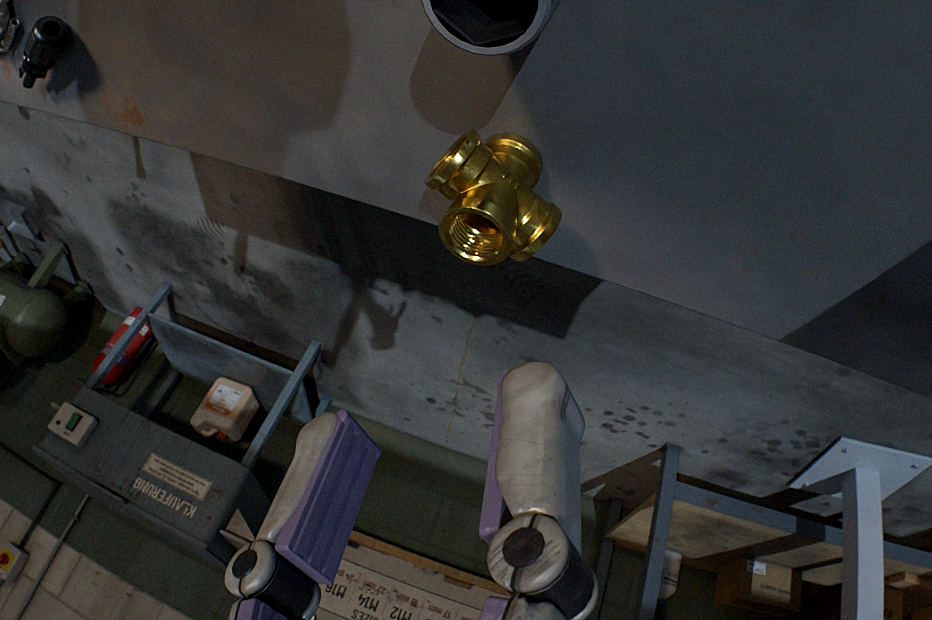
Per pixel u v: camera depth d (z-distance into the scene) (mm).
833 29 138
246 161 264
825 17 136
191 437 2366
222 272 1993
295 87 220
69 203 2006
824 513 1958
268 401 2340
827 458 1653
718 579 2137
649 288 244
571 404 101
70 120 1596
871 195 172
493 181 189
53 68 252
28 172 1938
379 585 2084
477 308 1669
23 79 249
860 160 165
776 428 1645
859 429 1515
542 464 85
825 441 1614
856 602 1357
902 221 174
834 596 2020
